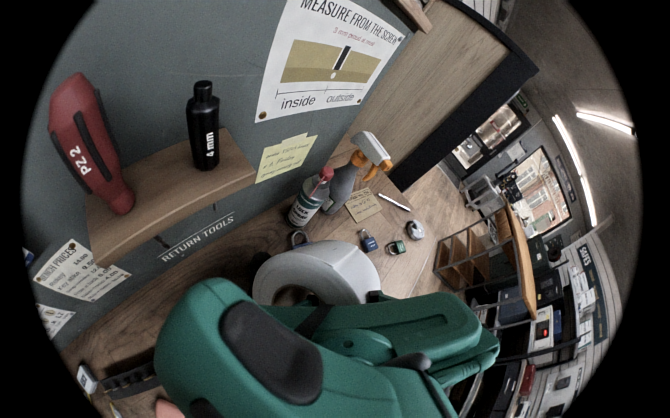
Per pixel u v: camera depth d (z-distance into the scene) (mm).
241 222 346
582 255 698
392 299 158
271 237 373
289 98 167
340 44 139
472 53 324
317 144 309
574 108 579
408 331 98
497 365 736
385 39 164
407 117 576
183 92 84
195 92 67
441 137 519
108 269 106
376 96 610
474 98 388
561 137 1334
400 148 651
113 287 126
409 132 599
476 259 1444
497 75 303
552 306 675
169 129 96
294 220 379
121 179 58
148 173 89
